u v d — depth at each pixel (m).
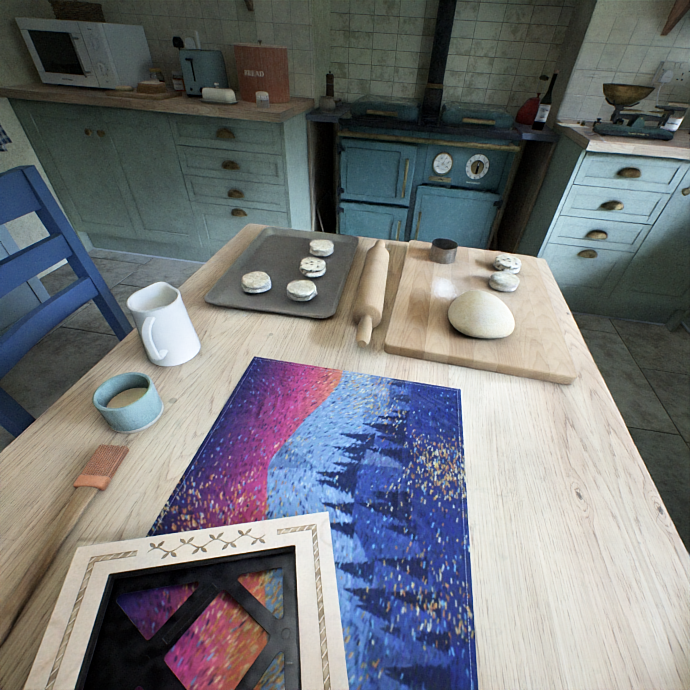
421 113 2.204
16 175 0.719
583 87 1.863
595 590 0.367
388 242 0.979
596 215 1.745
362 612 0.342
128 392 0.503
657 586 0.372
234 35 1.970
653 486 0.459
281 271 0.826
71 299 0.850
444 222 2.170
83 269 0.877
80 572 0.333
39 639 0.315
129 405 0.450
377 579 0.363
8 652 0.307
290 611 0.334
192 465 0.448
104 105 1.766
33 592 0.340
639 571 0.382
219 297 0.733
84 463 0.443
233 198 2.015
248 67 1.755
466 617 0.343
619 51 1.754
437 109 2.253
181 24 1.979
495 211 2.085
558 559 0.387
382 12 2.096
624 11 1.671
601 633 0.339
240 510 0.409
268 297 0.742
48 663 0.285
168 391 0.538
